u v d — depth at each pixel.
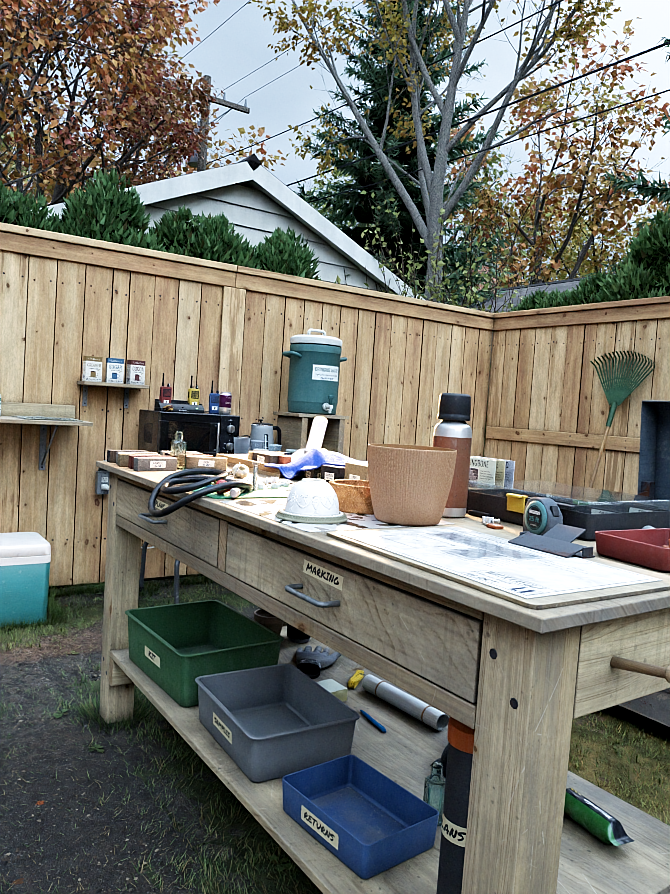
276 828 1.354
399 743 1.739
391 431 4.859
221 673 1.833
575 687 0.895
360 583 1.134
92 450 3.722
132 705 2.303
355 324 4.615
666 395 4.168
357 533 1.214
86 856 1.600
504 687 0.878
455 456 1.387
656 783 2.093
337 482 1.590
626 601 0.888
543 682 0.854
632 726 2.489
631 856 1.330
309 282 4.356
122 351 3.771
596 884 1.242
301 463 2.159
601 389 4.538
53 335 3.566
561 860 1.307
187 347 3.975
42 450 3.574
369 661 1.109
